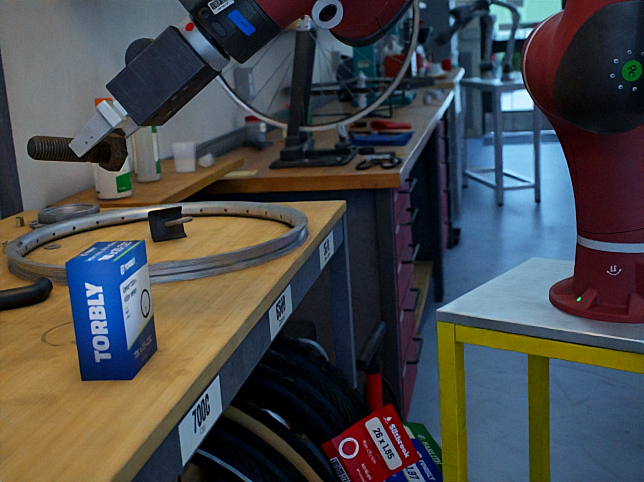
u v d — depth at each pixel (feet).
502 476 8.427
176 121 8.232
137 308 2.565
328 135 10.444
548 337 3.654
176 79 2.754
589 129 3.150
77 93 6.299
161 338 2.831
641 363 3.437
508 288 4.206
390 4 3.010
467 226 18.933
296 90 8.218
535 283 4.255
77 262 2.431
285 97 12.485
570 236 17.449
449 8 27.594
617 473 8.325
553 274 4.383
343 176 7.505
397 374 7.905
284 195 7.848
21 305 3.286
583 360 3.585
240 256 3.641
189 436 2.436
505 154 28.768
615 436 9.060
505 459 8.751
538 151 20.610
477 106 33.203
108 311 2.454
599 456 8.673
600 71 2.956
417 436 4.875
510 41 20.592
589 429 9.256
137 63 2.761
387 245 7.643
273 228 4.342
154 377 2.502
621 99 2.974
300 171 7.835
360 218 7.767
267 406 6.798
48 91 5.890
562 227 18.243
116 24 6.971
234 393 2.856
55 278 3.588
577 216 3.861
